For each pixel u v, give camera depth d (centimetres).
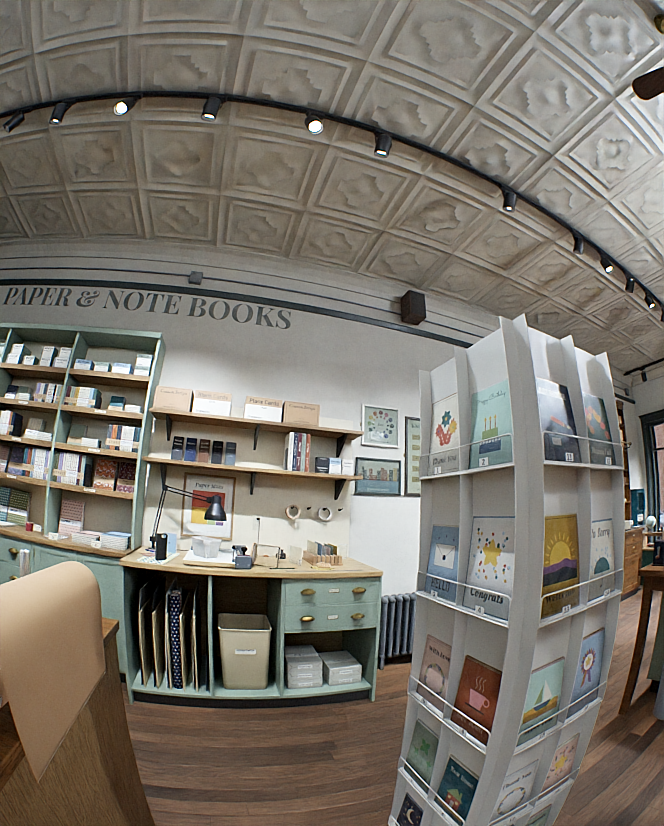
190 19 74.1
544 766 38.1
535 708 39.9
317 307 288.9
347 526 259.0
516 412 50.3
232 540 231.0
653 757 60.5
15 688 19.6
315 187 201.9
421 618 67.5
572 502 51.2
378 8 77.0
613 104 93.2
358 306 305.5
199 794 79.7
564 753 40.7
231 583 224.7
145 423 208.8
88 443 194.0
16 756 15.4
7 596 27.1
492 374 59.1
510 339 53.3
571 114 112.8
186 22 75.7
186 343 250.7
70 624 38.5
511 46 84.2
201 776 91.9
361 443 277.9
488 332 353.3
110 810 32.4
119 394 224.6
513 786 36.2
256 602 227.1
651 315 282.3
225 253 266.3
